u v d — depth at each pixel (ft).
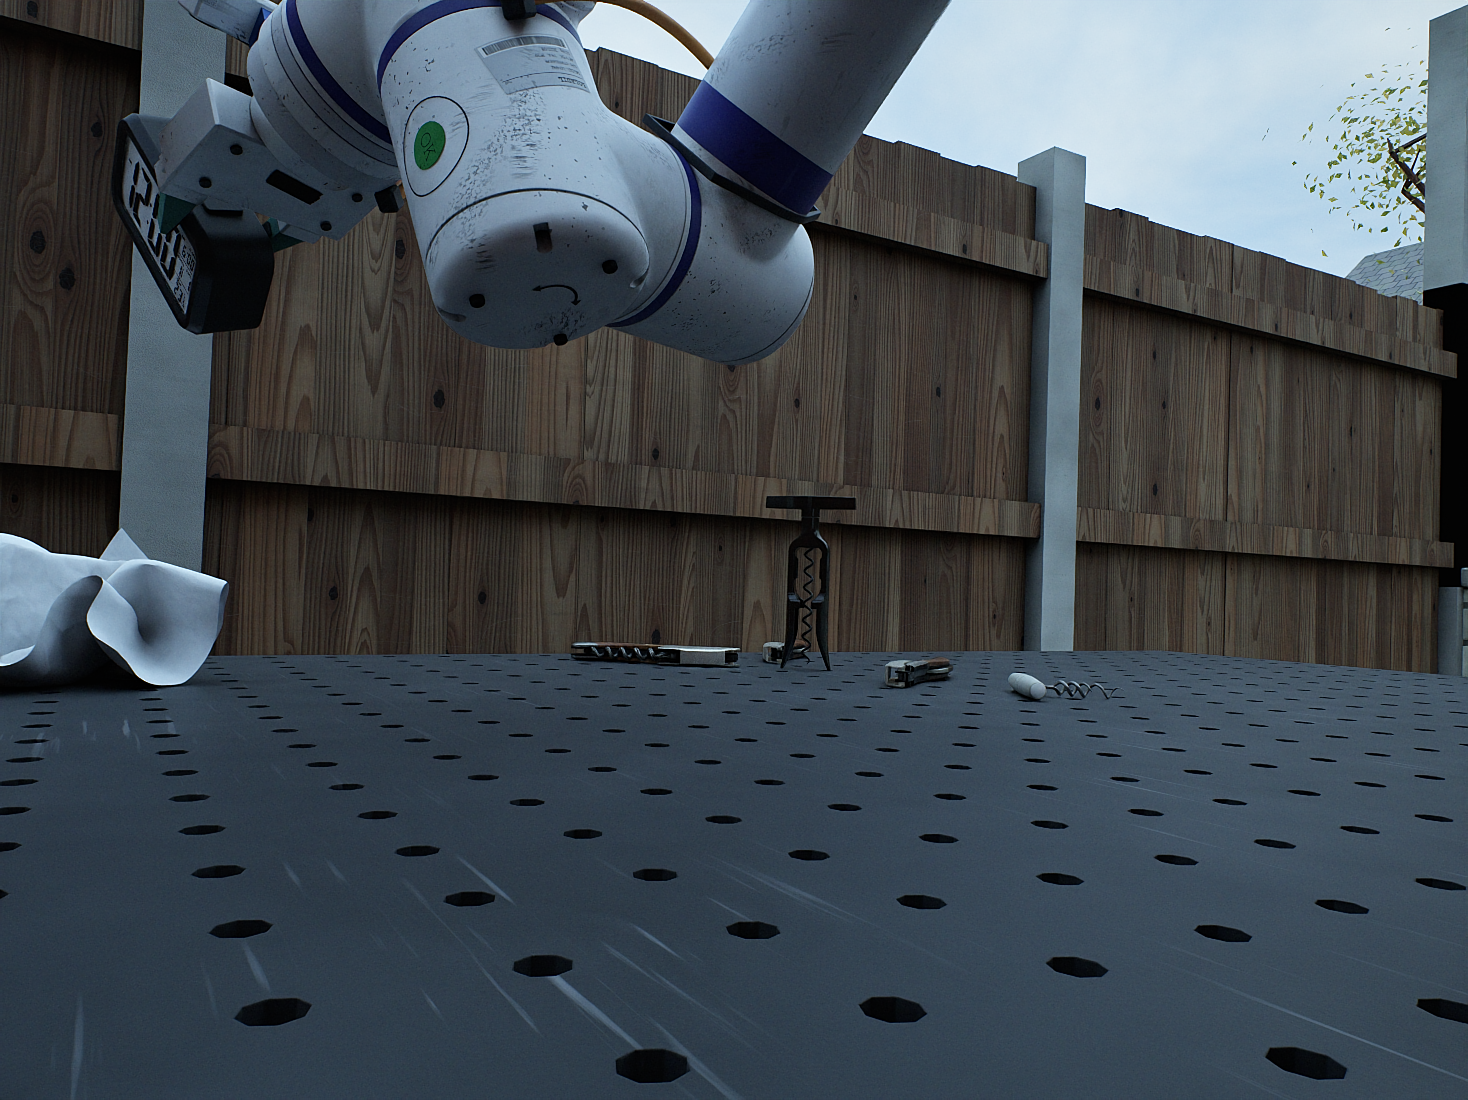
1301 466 9.344
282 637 5.087
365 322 5.295
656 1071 0.591
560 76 1.523
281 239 2.139
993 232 7.308
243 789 1.240
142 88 4.671
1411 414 10.265
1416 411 10.316
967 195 7.357
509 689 2.414
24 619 2.258
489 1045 0.589
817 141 1.759
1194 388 8.605
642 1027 0.619
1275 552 8.926
